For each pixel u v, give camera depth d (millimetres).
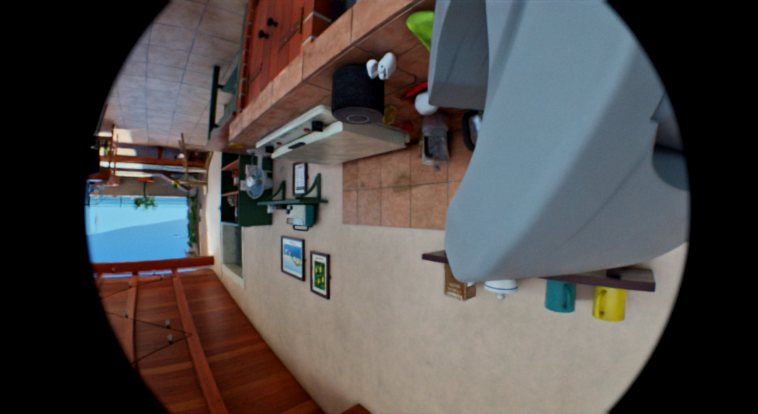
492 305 925
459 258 84
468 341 989
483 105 131
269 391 1925
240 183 2231
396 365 1264
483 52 94
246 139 1122
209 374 1854
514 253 53
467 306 996
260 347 2516
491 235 56
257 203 2151
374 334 1384
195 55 1803
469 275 79
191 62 1892
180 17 1345
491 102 53
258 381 2022
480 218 61
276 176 2368
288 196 2173
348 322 1553
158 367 1914
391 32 441
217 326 2801
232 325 2869
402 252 1243
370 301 1408
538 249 53
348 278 1554
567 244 52
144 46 1533
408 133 1024
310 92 681
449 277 922
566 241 51
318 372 1826
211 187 4806
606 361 655
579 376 705
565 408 721
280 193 2296
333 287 1671
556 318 769
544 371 783
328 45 533
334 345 1666
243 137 1089
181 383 1808
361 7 453
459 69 101
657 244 62
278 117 863
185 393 1709
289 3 820
